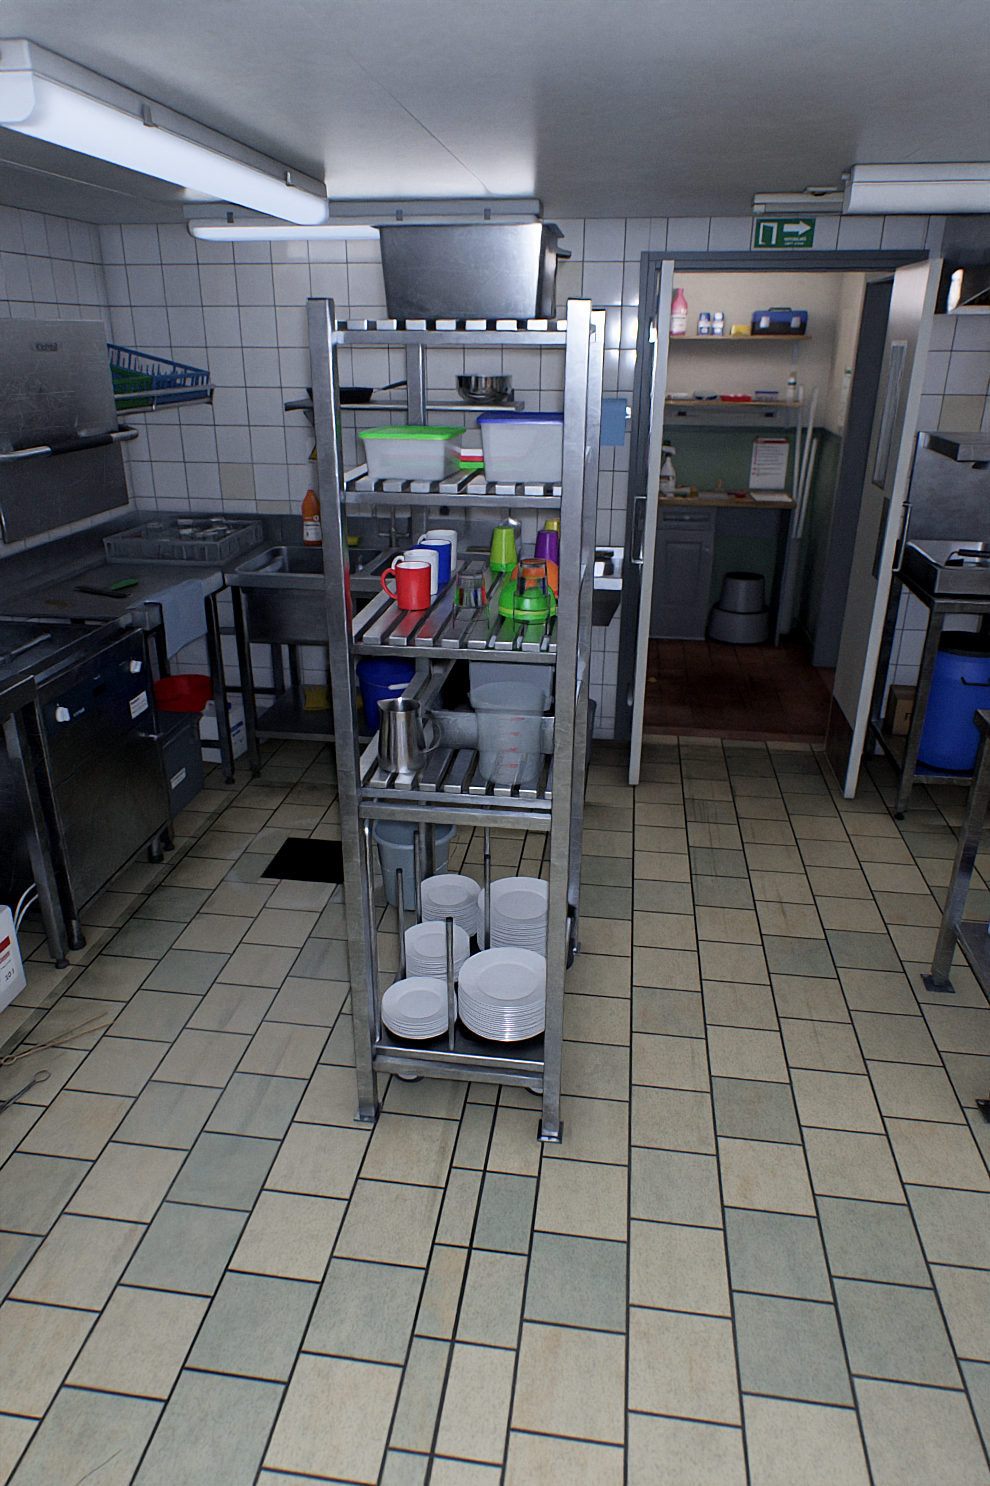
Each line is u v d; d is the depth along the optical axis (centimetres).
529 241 163.8
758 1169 221.6
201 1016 270.8
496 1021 234.2
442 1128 232.8
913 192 255.9
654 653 582.5
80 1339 183.6
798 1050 258.6
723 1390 175.2
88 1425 169.2
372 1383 176.1
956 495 386.0
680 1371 178.3
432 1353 181.3
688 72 167.9
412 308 171.2
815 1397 174.1
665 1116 236.6
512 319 169.8
